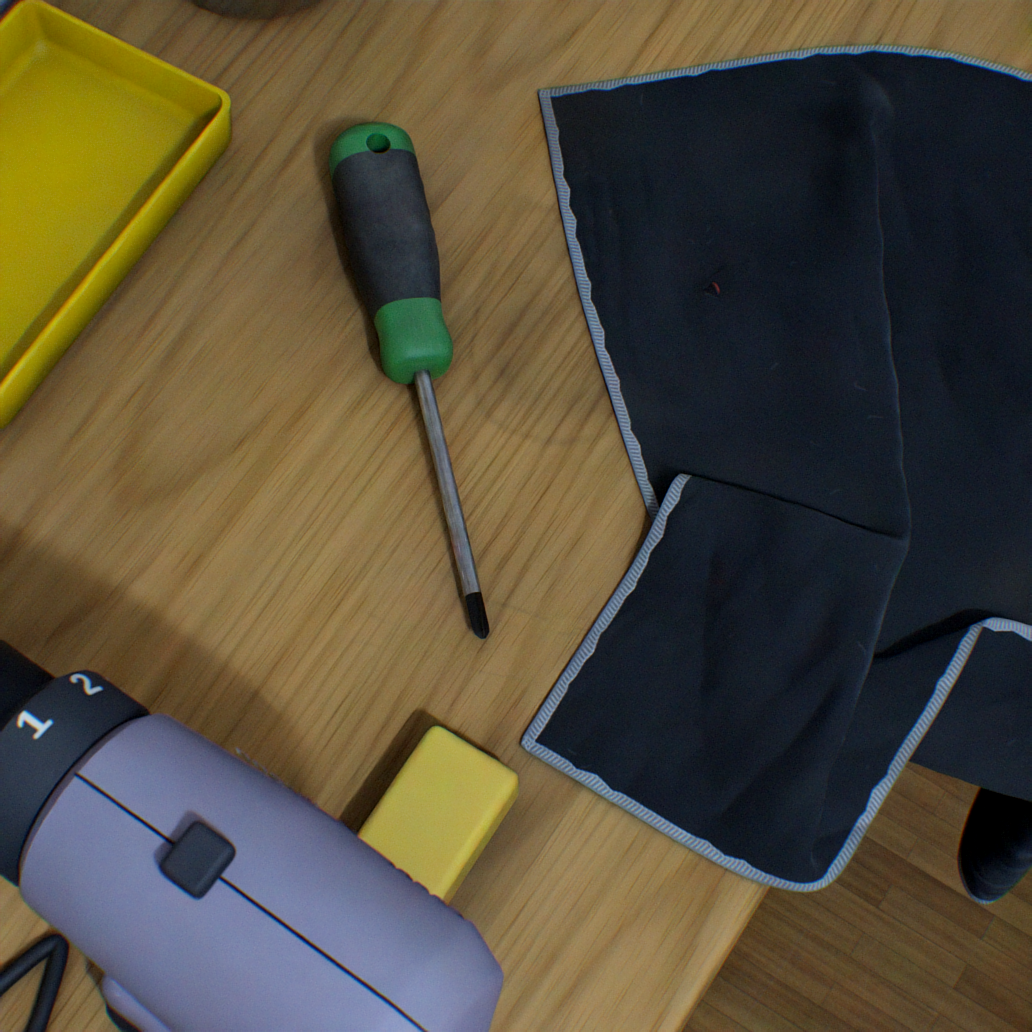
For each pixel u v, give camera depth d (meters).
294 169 0.751
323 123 0.760
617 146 0.754
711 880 0.630
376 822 0.617
